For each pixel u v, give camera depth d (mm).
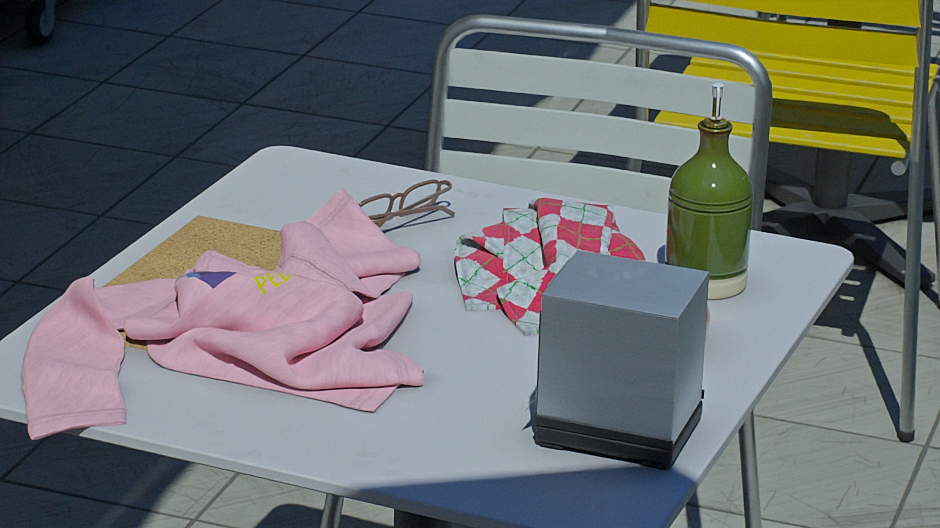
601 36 3298
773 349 2602
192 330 2533
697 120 4059
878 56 3864
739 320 2662
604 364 2350
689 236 2682
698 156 2681
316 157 3036
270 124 5163
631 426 2363
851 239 4641
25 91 5296
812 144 3997
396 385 2501
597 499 2316
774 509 3809
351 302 2564
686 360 2365
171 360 2530
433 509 2302
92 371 2482
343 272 2639
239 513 3760
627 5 5889
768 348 2604
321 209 2835
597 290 2357
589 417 2375
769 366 2567
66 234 4648
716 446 2413
